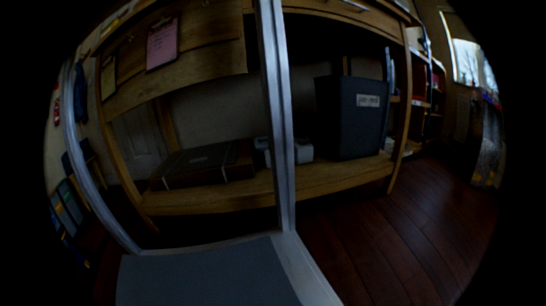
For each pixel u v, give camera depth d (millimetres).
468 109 444
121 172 336
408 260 278
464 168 461
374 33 288
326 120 599
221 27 242
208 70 287
